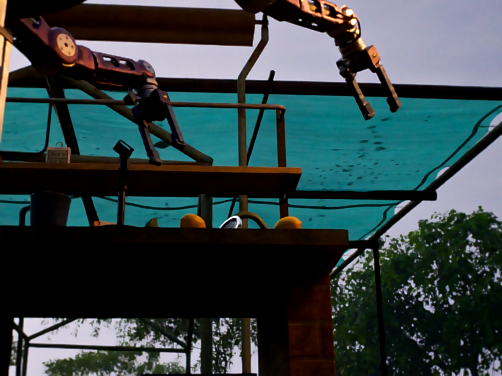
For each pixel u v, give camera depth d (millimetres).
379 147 5231
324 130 4928
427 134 5038
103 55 1897
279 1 1661
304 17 1745
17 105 4475
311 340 1763
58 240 1726
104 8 3588
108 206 6710
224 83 4170
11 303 2218
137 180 2468
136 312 2356
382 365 7655
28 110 4578
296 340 1759
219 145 5207
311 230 1794
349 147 5224
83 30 3637
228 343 17421
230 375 1814
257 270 1959
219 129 4923
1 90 1186
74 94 4366
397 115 4702
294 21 1758
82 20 3584
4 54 1210
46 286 2056
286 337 1770
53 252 1783
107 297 2179
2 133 4886
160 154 5317
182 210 6689
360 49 1884
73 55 1774
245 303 2281
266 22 3675
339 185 6094
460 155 5588
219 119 4760
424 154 5443
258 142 5238
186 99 4415
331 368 1743
